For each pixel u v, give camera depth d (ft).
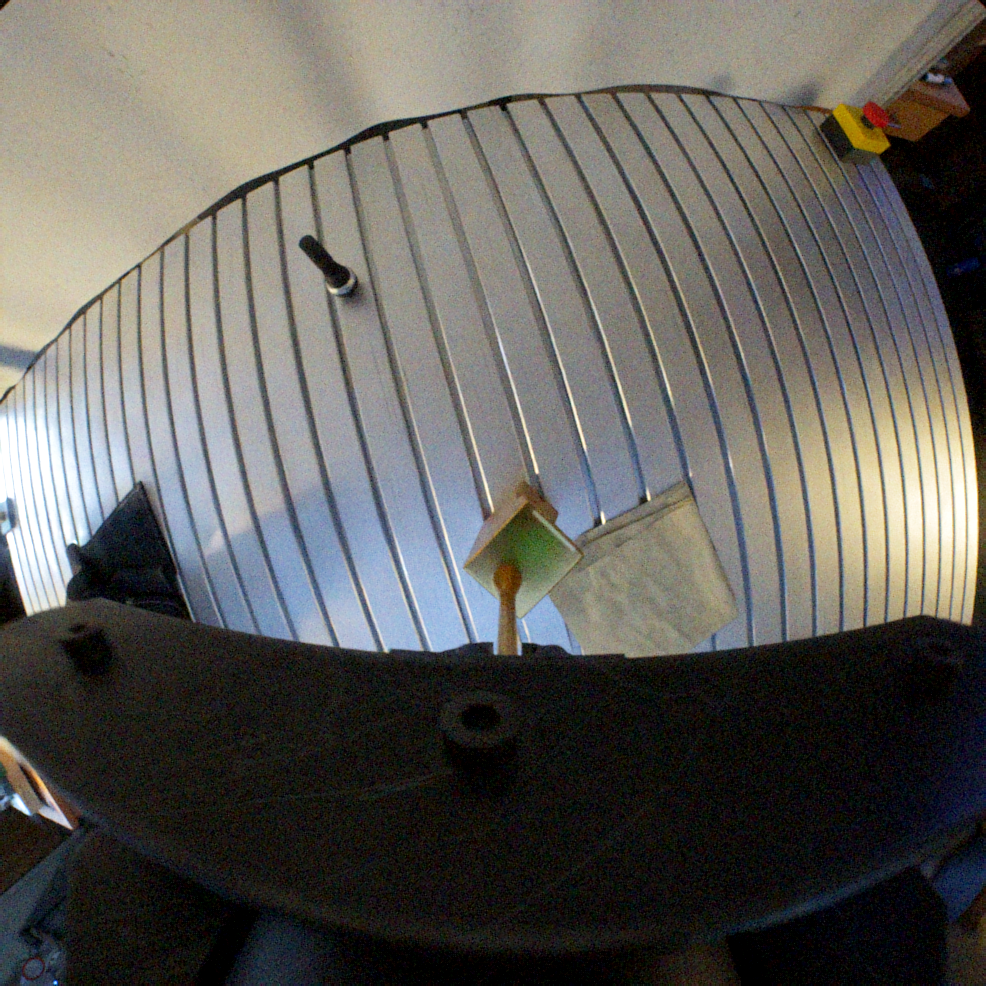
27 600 1.251
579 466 1.084
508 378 1.105
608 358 1.067
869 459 1.034
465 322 1.057
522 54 0.776
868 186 0.914
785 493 1.061
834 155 0.912
